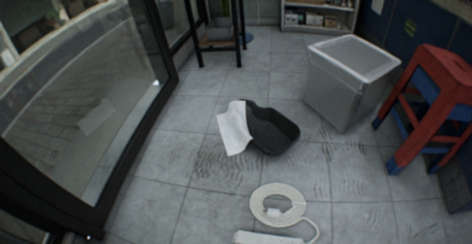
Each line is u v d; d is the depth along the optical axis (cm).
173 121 106.9
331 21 159.4
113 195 74.3
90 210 60.2
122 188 80.5
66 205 49.3
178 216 70.5
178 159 89.2
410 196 60.6
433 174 63.7
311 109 102.3
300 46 154.5
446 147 56.5
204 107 112.0
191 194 76.7
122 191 79.4
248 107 101.8
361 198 65.8
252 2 179.0
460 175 47.0
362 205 63.8
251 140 83.3
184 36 152.6
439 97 42.2
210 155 89.1
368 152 79.5
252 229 64.9
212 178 81.0
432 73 45.0
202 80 131.3
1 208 29.5
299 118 98.8
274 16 186.4
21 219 36.1
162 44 105.2
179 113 110.9
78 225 52.2
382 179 69.2
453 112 40.1
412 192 61.5
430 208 54.1
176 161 88.6
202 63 141.2
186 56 154.5
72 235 55.1
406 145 59.6
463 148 47.2
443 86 40.0
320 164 79.4
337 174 74.9
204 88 124.6
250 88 119.6
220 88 122.7
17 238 24.4
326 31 168.9
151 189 79.5
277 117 93.9
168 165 87.4
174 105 116.3
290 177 77.3
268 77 125.9
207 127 101.1
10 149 30.8
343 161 78.6
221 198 74.5
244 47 155.1
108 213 70.2
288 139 90.3
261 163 83.5
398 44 99.3
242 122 90.5
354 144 83.7
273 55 146.1
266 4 177.8
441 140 48.8
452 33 48.6
